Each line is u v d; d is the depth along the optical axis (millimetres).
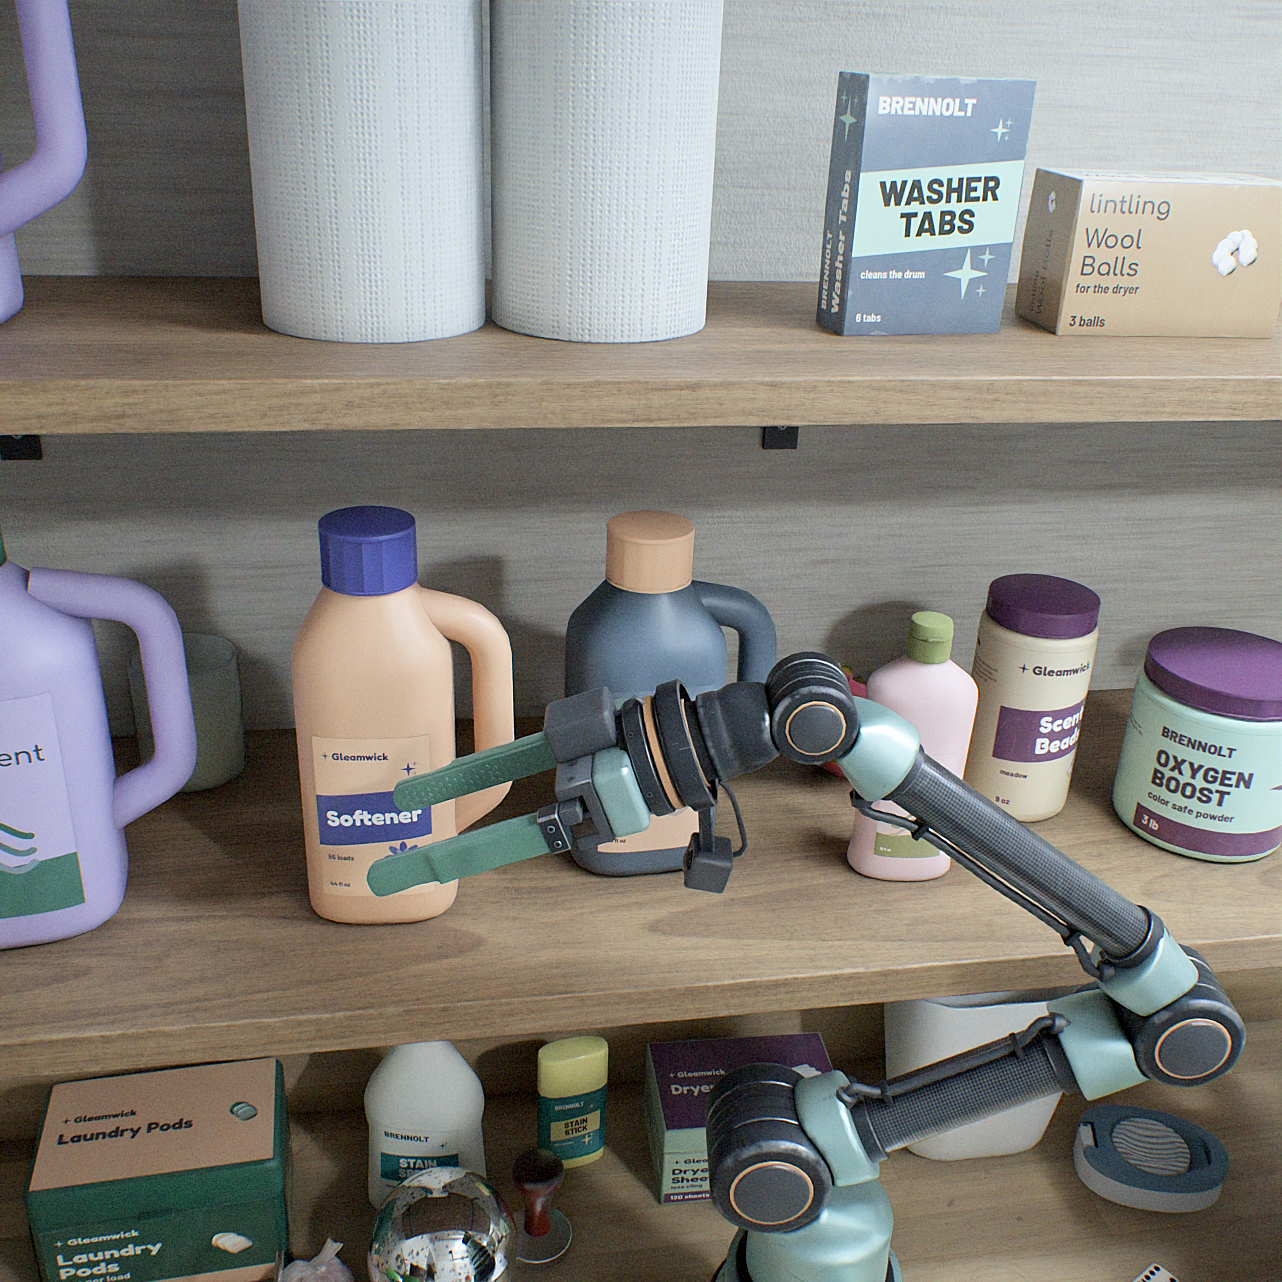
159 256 928
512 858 680
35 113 725
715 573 1104
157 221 918
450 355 746
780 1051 1225
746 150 966
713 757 685
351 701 789
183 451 987
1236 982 1387
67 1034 759
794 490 1085
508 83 752
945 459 1096
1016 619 946
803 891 914
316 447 1003
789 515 1093
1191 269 851
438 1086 1084
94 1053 766
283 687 1080
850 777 695
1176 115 1009
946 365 771
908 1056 1170
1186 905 916
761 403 734
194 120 896
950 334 851
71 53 721
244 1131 1060
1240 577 1195
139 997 790
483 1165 1144
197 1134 1055
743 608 887
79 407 672
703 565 1099
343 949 838
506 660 824
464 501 1041
